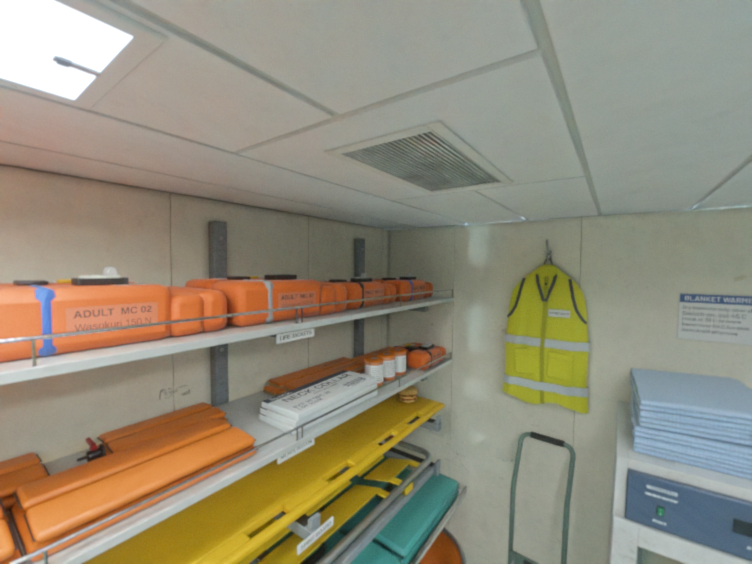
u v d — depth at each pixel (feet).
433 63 1.284
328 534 3.770
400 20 1.058
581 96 1.509
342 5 0.998
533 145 2.128
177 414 3.370
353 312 3.958
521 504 5.606
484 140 2.057
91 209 3.047
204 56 1.246
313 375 4.646
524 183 3.123
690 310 4.289
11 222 2.632
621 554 3.244
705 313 4.204
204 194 3.688
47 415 2.842
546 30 1.117
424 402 5.729
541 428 5.396
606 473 4.887
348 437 4.522
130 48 1.171
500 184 3.069
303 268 5.156
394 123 1.829
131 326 2.054
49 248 2.823
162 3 0.989
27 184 2.698
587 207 4.238
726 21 1.021
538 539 5.460
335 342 5.798
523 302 5.242
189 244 3.772
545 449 5.368
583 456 5.057
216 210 4.013
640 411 3.313
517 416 5.610
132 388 3.361
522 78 1.374
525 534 5.579
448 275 6.262
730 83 1.366
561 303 4.942
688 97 1.491
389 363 4.886
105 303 2.085
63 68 1.294
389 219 5.522
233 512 3.098
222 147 2.216
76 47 1.168
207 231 3.934
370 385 4.294
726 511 2.798
